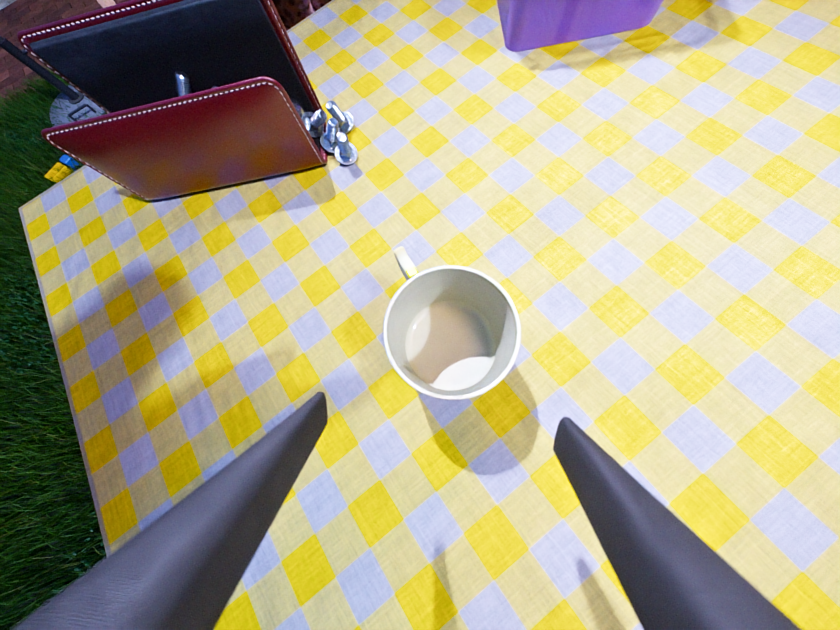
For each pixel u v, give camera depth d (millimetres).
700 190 245
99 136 249
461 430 218
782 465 185
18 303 1276
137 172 287
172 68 268
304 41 386
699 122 264
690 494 187
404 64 345
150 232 325
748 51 279
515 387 221
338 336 255
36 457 1086
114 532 234
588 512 74
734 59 278
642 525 58
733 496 184
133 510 237
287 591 204
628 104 281
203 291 291
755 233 228
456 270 172
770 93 262
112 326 294
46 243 344
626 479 68
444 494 207
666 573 51
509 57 323
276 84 226
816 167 237
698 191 245
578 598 180
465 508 203
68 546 983
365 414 232
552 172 272
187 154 273
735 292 218
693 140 260
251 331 269
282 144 275
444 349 232
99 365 283
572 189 263
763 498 181
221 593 53
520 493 200
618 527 62
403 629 188
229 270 294
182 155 274
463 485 207
